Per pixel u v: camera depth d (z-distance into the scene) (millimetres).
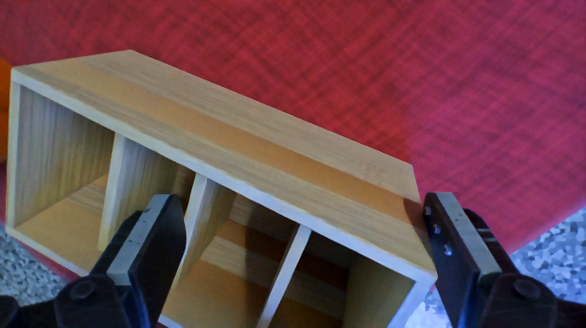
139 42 176
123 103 122
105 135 177
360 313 138
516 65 148
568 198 161
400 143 168
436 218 112
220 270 160
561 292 177
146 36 174
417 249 105
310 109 170
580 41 141
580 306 83
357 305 146
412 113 162
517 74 149
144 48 176
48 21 181
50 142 143
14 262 245
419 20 149
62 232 148
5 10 184
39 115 132
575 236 166
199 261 160
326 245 188
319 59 162
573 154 154
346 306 163
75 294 80
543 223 166
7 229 143
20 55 191
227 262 166
